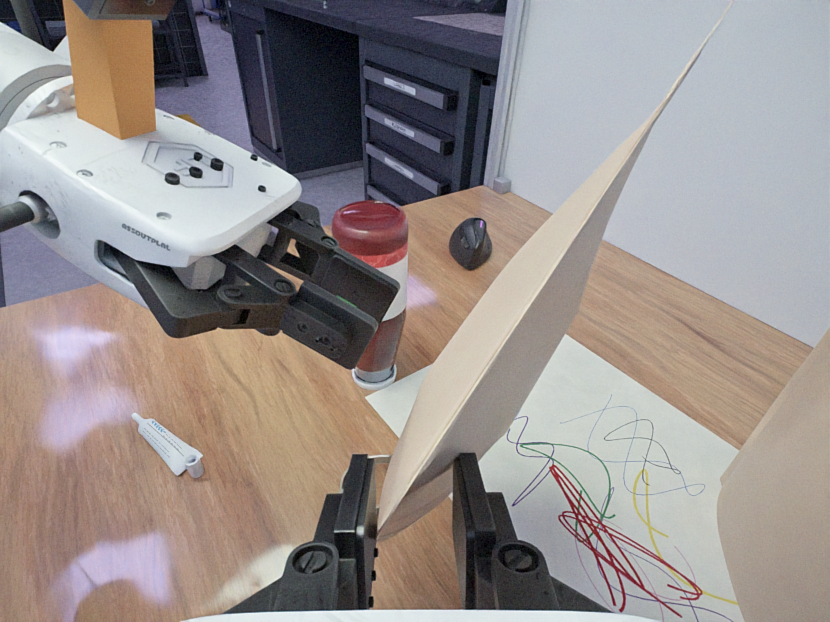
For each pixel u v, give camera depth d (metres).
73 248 0.201
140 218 0.185
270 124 2.916
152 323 0.670
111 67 0.194
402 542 0.433
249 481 0.478
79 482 0.475
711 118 0.670
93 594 0.395
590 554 0.428
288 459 0.499
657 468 0.499
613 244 0.870
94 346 0.631
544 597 0.097
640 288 0.762
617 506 0.465
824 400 0.332
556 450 0.514
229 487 0.473
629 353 0.640
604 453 0.513
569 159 0.892
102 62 0.193
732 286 0.718
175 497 0.463
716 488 0.483
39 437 0.516
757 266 0.681
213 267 0.216
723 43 0.630
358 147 3.225
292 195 0.247
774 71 0.595
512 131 0.989
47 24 4.301
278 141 3.017
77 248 0.200
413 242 0.866
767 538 0.363
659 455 0.512
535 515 0.455
